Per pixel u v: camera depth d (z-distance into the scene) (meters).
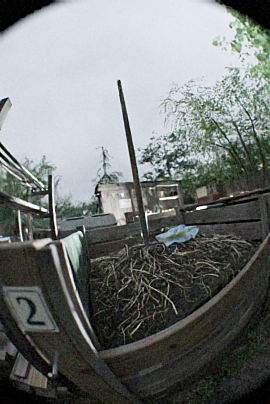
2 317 0.118
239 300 0.256
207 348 0.187
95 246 1.055
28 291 0.086
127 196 4.454
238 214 0.733
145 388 0.097
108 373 0.082
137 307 0.310
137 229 1.221
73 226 1.371
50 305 0.095
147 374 0.118
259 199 0.555
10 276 0.082
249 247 0.504
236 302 0.248
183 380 0.135
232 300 0.239
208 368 0.180
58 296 0.098
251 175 2.582
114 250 1.110
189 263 0.445
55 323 0.088
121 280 0.461
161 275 0.416
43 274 0.098
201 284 0.315
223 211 0.858
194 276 0.365
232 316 0.238
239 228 0.729
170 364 0.142
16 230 6.929
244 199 1.584
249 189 2.714
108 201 4.209
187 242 0.664
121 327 0.247
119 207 4.297
